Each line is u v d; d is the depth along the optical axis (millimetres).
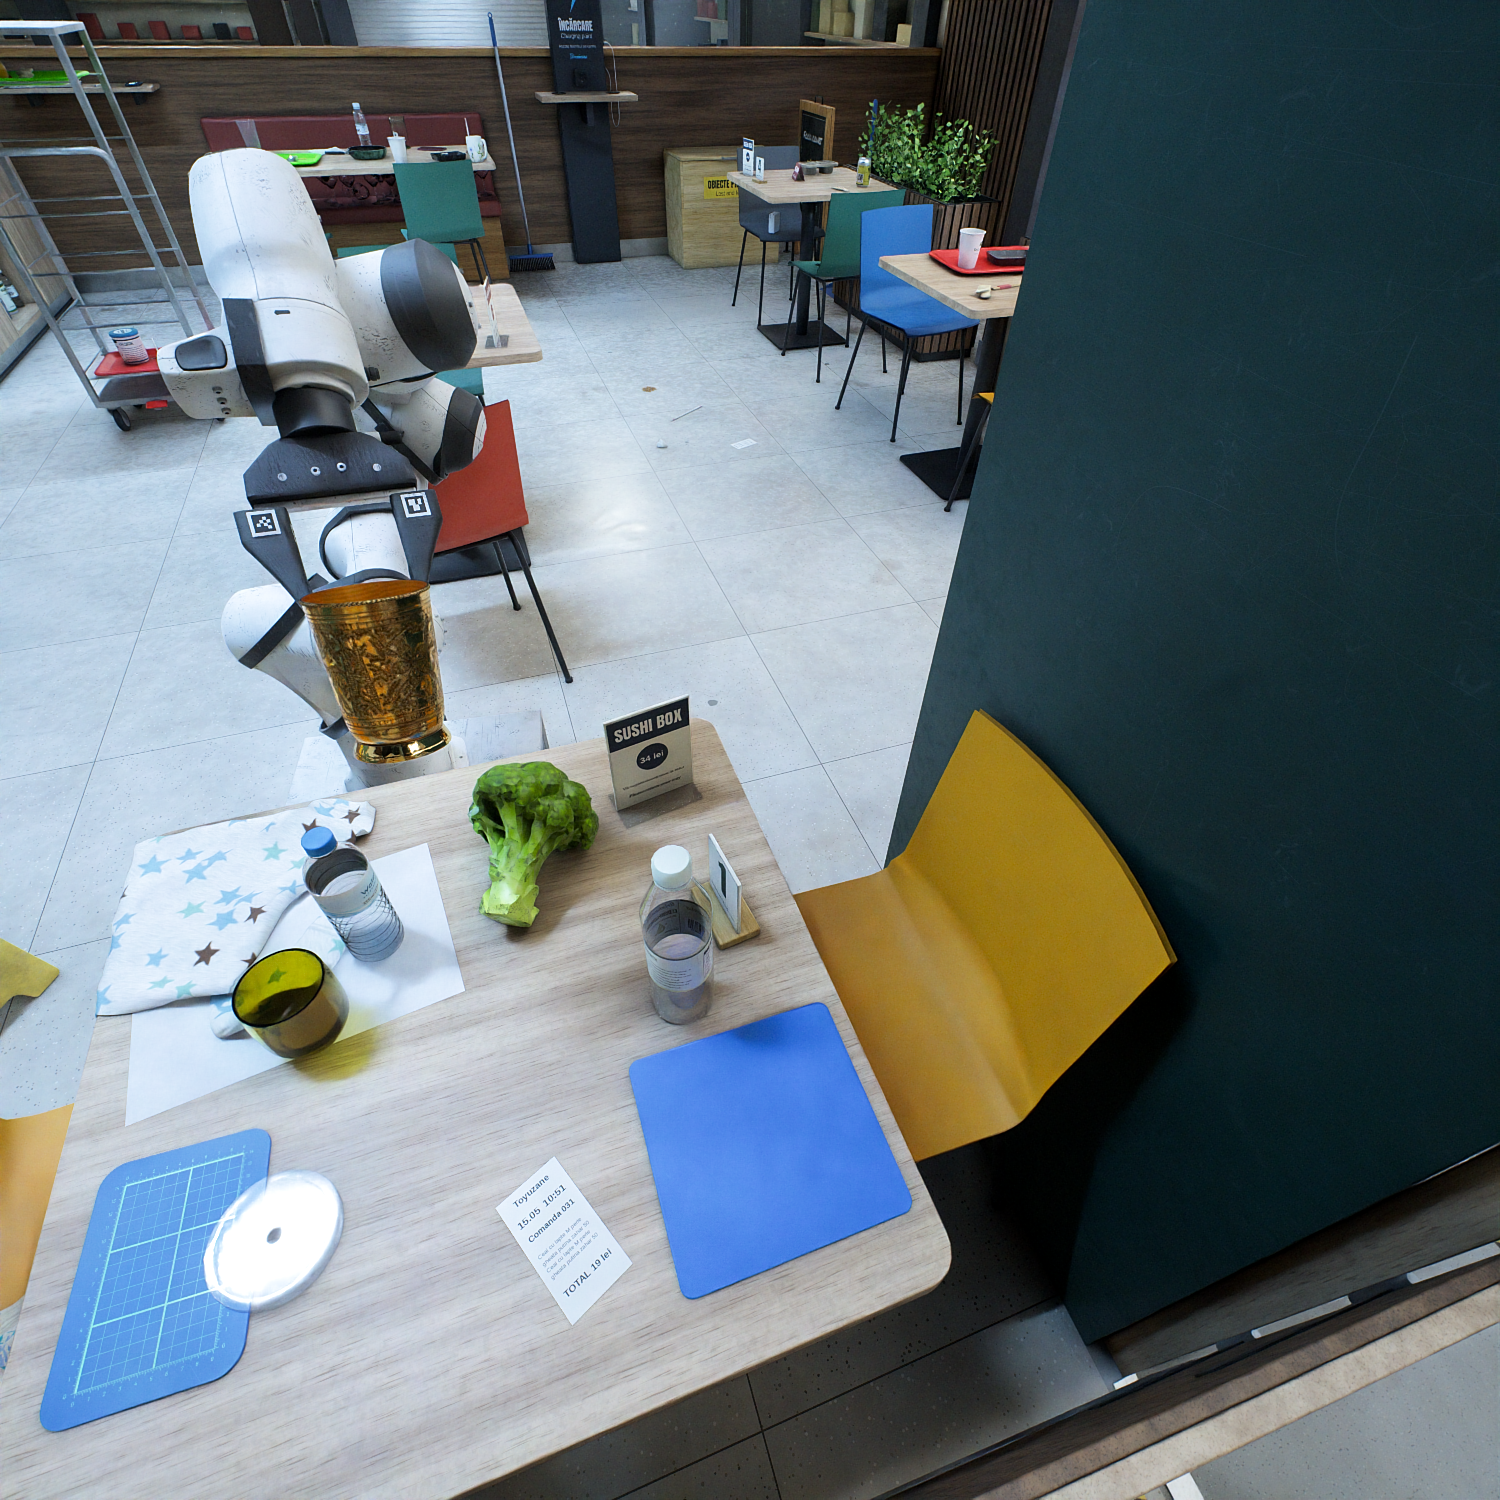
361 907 735
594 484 3152
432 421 1009
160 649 2343
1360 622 556
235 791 1944
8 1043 1481
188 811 1895
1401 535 518
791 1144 679
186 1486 522
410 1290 602
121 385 3430
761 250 5594
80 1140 675
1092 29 657
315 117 4642
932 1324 1194
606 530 2891
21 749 2035
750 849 913
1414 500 506
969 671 1067
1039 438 831
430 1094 707
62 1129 947
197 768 1997
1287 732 630
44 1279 603
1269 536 607
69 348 3147
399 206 4779
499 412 1713
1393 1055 605
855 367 4162
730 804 962
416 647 552
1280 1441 1104
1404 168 472
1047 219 752
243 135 4589
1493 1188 584
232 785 1958
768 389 3917
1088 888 878
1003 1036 1017
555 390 3860
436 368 687
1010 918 1016
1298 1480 1076
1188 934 784
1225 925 736
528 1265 615
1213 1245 852
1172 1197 901
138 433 3423
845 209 3509
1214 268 601
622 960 807
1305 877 643
